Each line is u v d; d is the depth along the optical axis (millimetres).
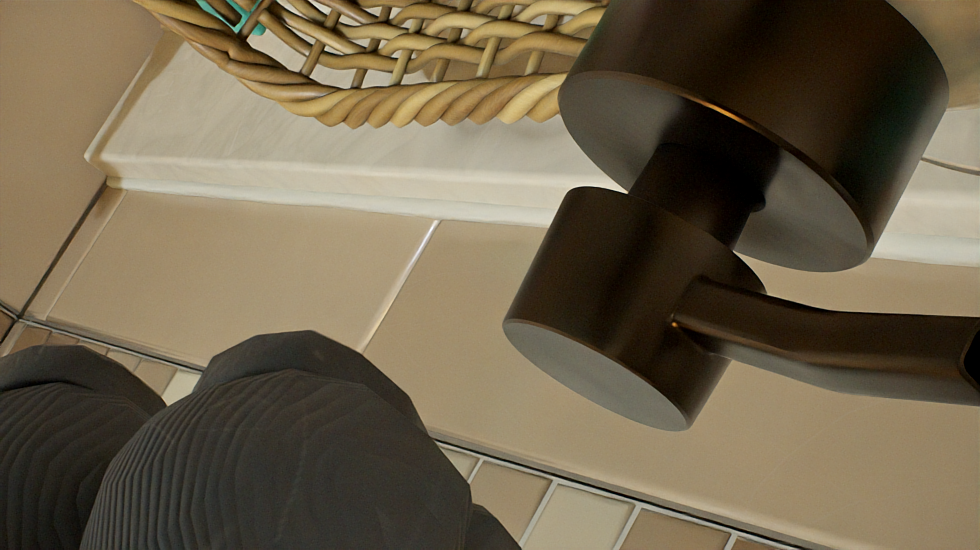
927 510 328
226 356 67
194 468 60
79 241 748
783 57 143
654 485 388
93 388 76
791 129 142
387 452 62
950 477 329
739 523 365
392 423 64
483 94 423
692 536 370
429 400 474
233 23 503
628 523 388
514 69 506
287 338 66
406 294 516
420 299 509
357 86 493
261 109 630
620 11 152
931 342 121
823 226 152
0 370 78
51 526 70
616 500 395
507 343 462
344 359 66
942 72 151
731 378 389
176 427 61
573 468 413
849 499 344
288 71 503
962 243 354
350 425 62
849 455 350
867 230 148
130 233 708
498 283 483
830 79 143
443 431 462
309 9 507
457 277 500
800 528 349
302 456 60
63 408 74
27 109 743
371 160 541
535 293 148
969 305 350
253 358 66
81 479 71
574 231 148
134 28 766
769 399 376
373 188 551
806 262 162
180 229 672
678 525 375
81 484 71
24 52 741
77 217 758
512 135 485
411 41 470
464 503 64
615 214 146
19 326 739
